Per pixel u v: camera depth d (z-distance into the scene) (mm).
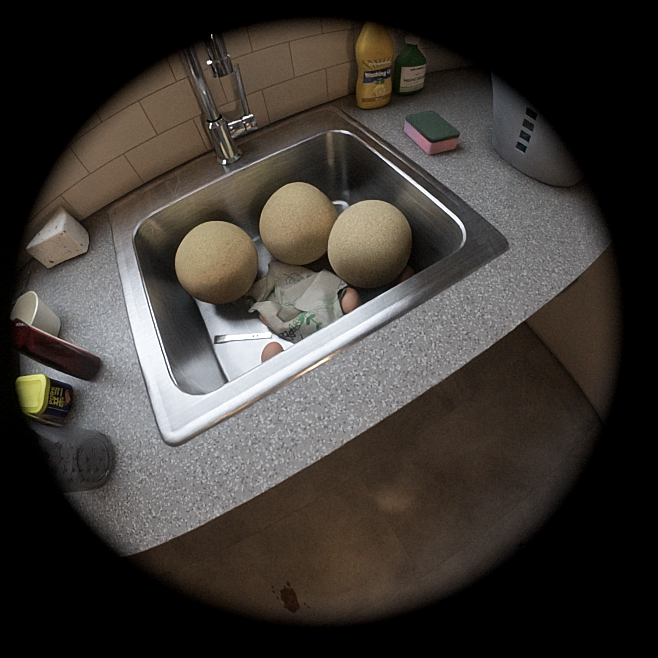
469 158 445
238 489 272
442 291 342
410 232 459
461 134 477
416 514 964
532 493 930
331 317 498
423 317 330
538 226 370
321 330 335
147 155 473
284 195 472
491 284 339
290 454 282
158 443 299
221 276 455
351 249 436
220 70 235
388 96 522
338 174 596
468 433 1063
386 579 876
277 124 539
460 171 432
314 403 302
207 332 545
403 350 316
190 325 489
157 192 490
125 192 505
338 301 496
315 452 280
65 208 453
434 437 1074
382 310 337
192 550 975
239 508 1035
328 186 623
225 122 436
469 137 471
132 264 418
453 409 1110
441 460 1034
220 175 486
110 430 311
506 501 936
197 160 516
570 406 1044
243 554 960
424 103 535
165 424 304
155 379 331
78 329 380
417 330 324
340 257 456
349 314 340
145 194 493
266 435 293
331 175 600
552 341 1122
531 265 344
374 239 422
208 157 517
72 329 382
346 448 1094
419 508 971
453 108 520
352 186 598
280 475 274
